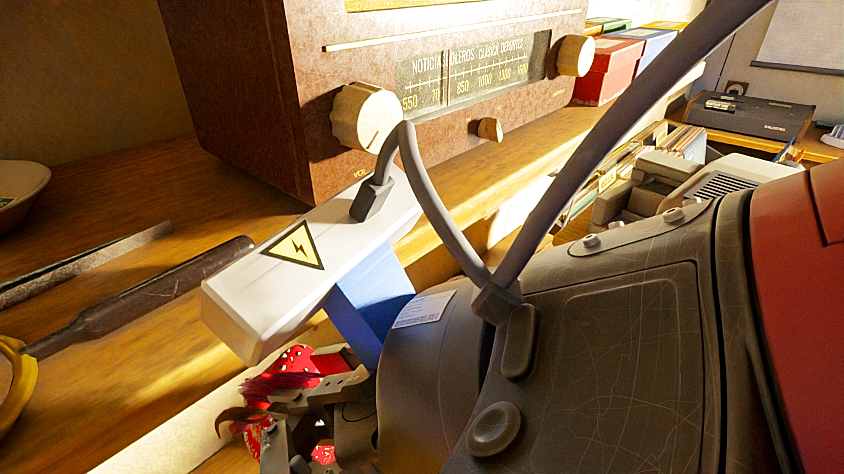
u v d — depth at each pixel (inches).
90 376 6.71
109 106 14.60
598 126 2.66
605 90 19.45
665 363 2.61
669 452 2.21
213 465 23.10
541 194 46.13
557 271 3.86
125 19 14.09
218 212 11.19
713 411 2.24
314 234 5.57
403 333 5.20
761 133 66.17
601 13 38.65
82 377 6.69
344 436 5.78
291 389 8.58
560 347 3.27
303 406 7.37
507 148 15.11
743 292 2.52
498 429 3.04
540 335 3.50
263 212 11.19
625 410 2.57
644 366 2.69
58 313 7.93
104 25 13.75
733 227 2.86
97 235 10.24
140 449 20.23
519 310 3.70
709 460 2.06
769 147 64.69
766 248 2.57
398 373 4.91
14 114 12.90
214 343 7.29
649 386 2.58
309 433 7.48
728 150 84.52
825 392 2.09
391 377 4.98
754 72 77.41
